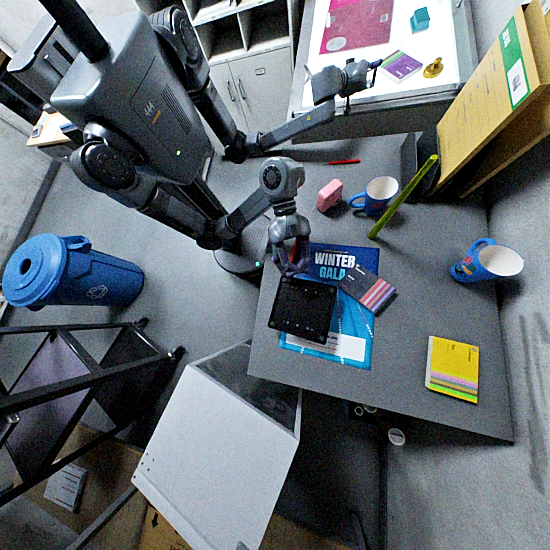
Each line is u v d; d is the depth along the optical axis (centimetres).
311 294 56.4
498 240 53.5
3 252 243.2
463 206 58.0
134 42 38.5
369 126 76.5
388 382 51.6
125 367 111.8
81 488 128.7
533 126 39.2
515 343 46.6
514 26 36.4
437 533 64.9
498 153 46.4
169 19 45.2
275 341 61.7
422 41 72.5
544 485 38.8
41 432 97.3
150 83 43.0
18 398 70.2
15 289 121.6
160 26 44.7
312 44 87.3
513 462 44.6
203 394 63.6
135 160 51.1
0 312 220.8
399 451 93.0
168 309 174.7
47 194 276.2
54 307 212.9
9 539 121.3
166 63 46.2
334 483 114.2
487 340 48.7
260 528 50.9
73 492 126.8
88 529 83.9
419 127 74.1
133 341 152.5
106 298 160.2
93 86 36.1
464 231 56.2
